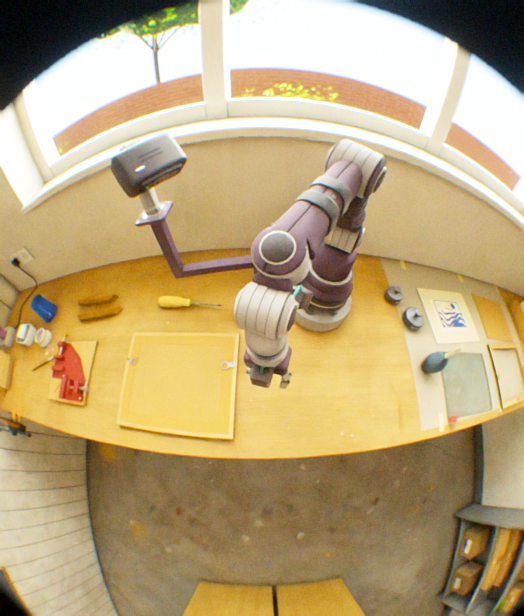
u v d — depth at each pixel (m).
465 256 0.601
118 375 0.502
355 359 0.536
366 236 0.611
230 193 0.480
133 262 0.651
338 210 0.157
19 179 0.197
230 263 0.459
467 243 0.539
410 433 0.466
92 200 0.398
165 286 0.608
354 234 0.325
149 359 0.509
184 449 0.446
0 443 0.431
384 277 0.645
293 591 0.809
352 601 0.616
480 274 0.671
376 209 0.507
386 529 1.043
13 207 0.252
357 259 0.669
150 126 0.323
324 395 0.501
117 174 0.171
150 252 0.649
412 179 0.386
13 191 0.202
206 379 0.495
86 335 0.543
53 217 0.386
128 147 0.155
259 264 0.157
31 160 0.199
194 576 0.891
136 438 0.447
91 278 0.631
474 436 1.256
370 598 0.789
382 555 0.959
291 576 0.926
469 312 0.619
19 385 0.461
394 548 0.973
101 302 0.587
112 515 1.010
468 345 0.565
